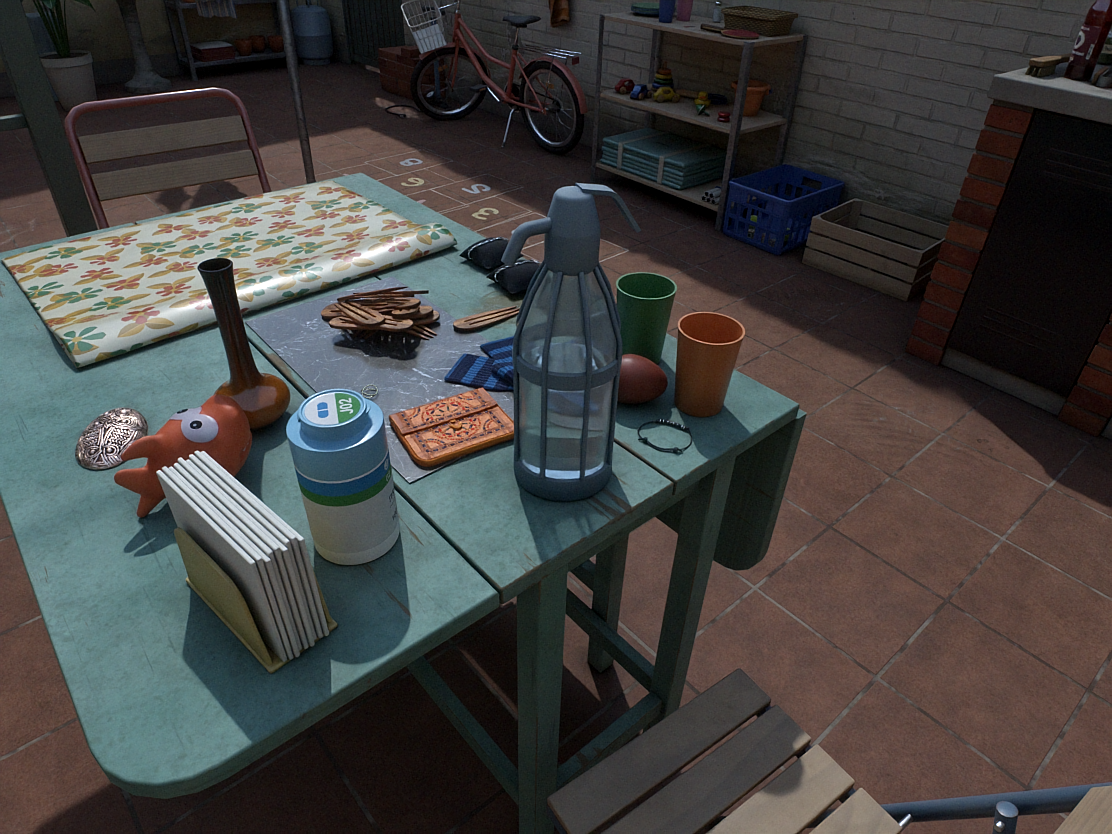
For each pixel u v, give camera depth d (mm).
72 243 1206
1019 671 1452
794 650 1482
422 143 4274
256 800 1207
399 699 1369
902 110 2890
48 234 3081
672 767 811
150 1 5307
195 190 3550
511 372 893
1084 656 1483
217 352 951
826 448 2027
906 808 802
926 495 1880
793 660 1463
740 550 1081
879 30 2841
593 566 1333
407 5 5166
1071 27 2372
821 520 1794
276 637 555
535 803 1016
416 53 4950
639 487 760
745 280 2887
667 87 3391
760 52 3262
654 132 3764
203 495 565
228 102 4969
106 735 524
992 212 2097
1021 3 2453
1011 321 2173
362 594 636
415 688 1389
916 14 2717
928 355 2411
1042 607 1587
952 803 744
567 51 3801
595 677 1420
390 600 632
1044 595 1615
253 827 1172
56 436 802
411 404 865
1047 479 1944
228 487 568
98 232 1260
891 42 2824
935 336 2369
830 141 3170
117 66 5363
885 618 1554
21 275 1111
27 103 2398
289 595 544
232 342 762
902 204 3033
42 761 1244
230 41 5785
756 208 3075
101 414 813
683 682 1189
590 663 1441
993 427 2131
